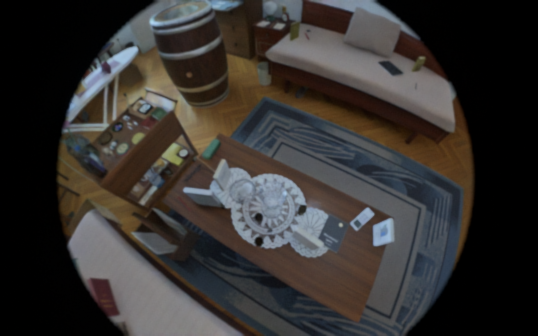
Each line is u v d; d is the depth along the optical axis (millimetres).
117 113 2121
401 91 1437
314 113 2004
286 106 2050
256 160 1185
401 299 1182
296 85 2223
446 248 1316
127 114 1254
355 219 981
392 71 1553
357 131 1883
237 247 950
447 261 1266
